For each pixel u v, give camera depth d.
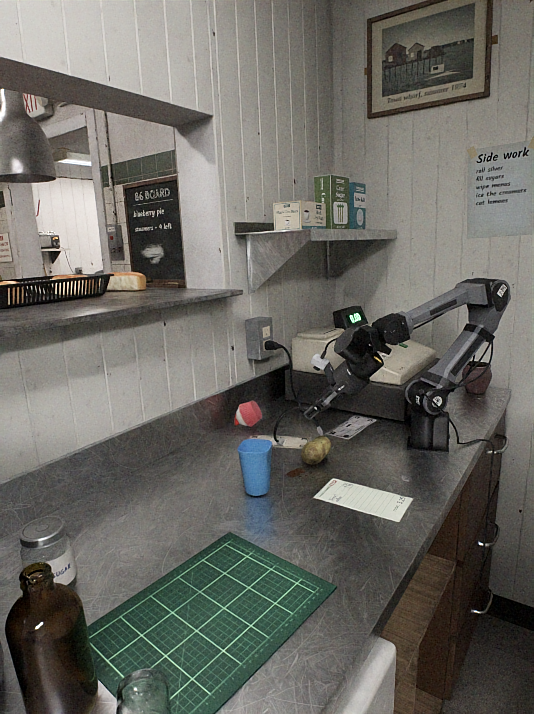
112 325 0.966
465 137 1.401
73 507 0.895
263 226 1.349
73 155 4.408
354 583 0.664
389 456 1.056
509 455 1.534
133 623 0.602
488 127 1.359
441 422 1.055
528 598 1.598
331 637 0.572
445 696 1.269
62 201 5.192
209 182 1.198
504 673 1.456
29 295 1.033
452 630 1.211
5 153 1.047
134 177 2.280
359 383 1.003
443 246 1.512
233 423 1.296
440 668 1.255
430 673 1.278
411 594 1.061
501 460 1.555
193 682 0.514
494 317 1.042
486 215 1.415
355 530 0.788
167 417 1.101
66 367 0.891
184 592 0.656
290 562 0.715
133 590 0.667
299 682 0.512
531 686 1.404
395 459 1.040
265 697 0.496
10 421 0.810
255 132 1.282
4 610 0.633
